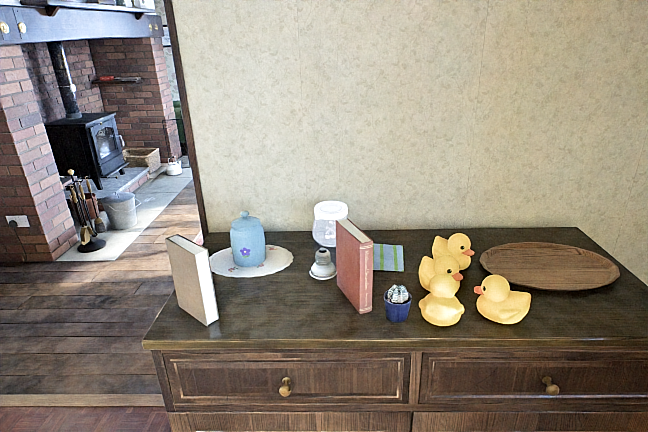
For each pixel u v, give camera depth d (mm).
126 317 2550
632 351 948
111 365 2184
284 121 1326
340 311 1031
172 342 953
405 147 1351
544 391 996
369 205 1435
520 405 1021
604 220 1437
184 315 1034
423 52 1235
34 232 3107
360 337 942
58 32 3251
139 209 4094
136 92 5166
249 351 973
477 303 1000
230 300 1086
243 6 1197
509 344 932
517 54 1231
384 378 991
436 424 1054
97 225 3406
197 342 951
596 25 1196
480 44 1223
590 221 1440
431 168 1377
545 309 1015
